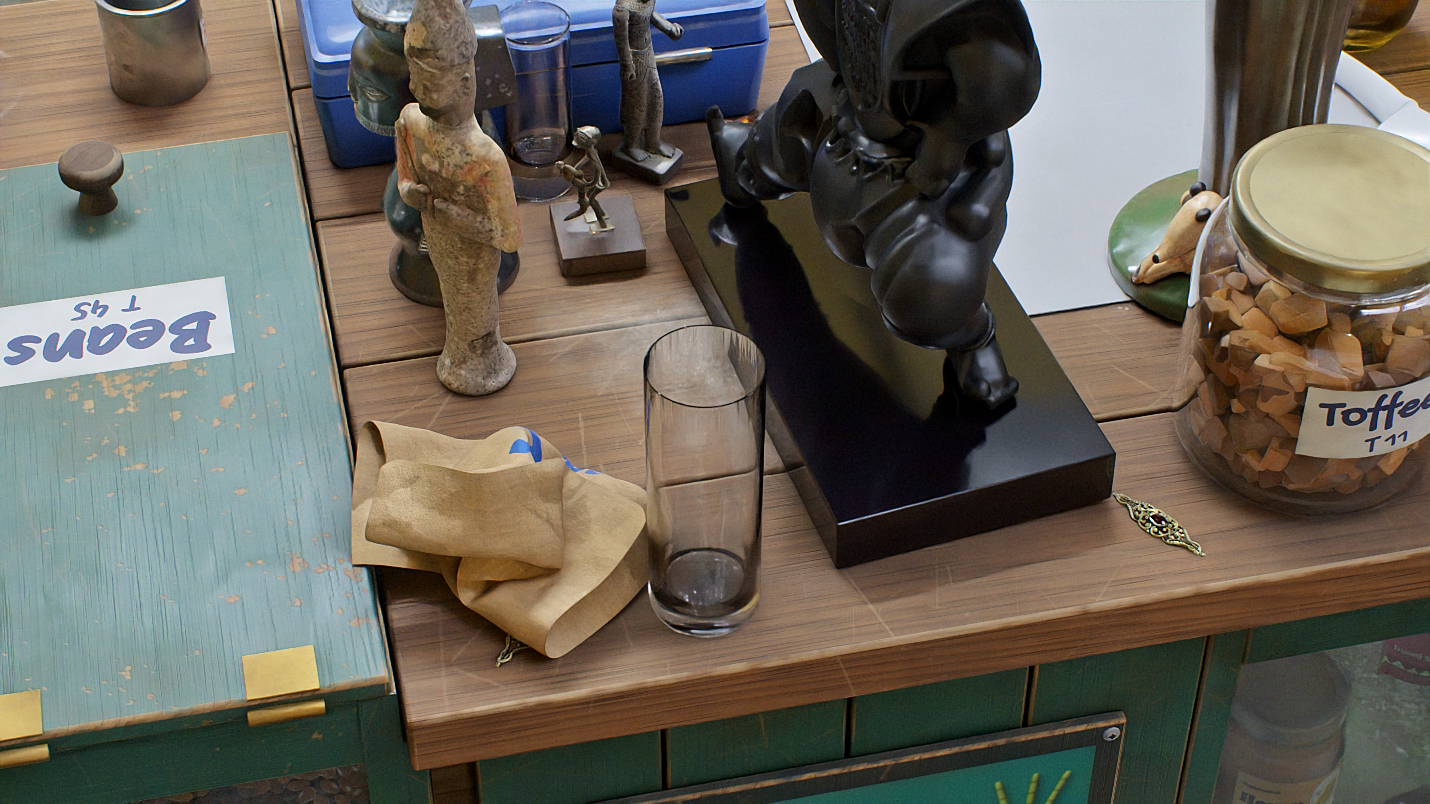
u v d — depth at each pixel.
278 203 1.428
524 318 1.383
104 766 1.189
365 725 1.208
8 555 1.239
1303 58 1.311
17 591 1.223
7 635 1.203
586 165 1.476
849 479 1.254
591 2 1.446
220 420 1.306
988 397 1.278
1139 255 1.396
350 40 1.422
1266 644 1.317
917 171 1.175
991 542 1.268
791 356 1.316
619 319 1.383
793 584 1.248
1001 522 1.269
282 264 1.392
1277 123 1.331
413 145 1.266
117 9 1.472
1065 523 1.277
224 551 1.242
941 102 1.159
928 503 1.243
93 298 1.371
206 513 1.260
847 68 1.205
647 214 1.445
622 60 1.411
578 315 1.385
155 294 1.373
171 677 1.186
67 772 1.187
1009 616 1.234
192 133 1.496
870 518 1.237
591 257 1.400
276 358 1.339
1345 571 1.261
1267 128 1.333
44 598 1.220
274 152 1.460
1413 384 1.220
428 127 1.252
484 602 1.217
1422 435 1.252
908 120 1.166
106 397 1.318
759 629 1.227
